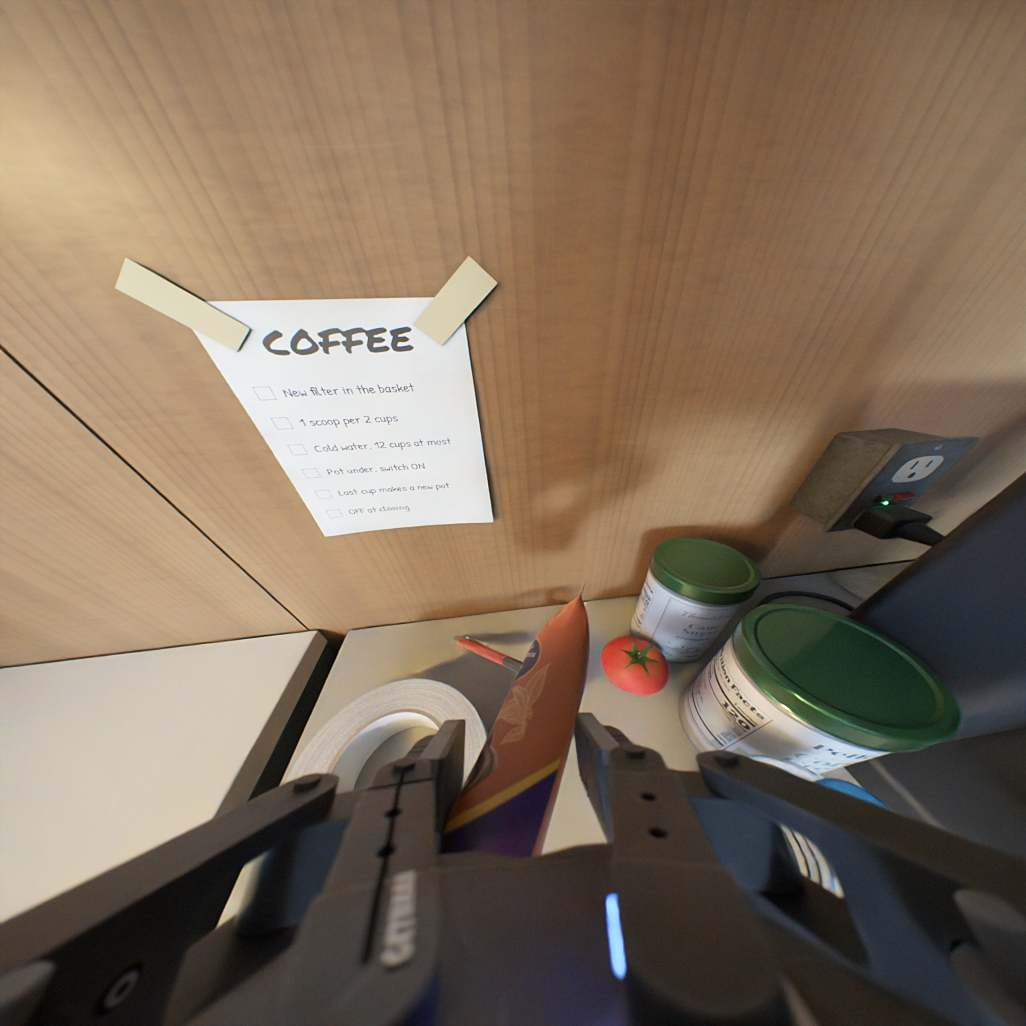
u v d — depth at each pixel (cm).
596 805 7.8
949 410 25.6
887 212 16.3
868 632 17.0
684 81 12.6
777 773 6.0
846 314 19.4
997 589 13.5
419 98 12.0
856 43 12.5
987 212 16.8
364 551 27.8
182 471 20.7
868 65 12.9
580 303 17.2
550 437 22.6
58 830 20.3
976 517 13.9
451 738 8.7
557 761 8.6
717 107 13.1
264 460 21.0
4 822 20.8
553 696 10.2
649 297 17.5
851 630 17.2
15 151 11.7
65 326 15.1
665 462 25.4
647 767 6.5
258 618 32.3
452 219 14.4
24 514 21.4
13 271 13.7
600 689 27.9
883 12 12.1
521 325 17.6
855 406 24.1
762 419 23.9
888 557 40.6
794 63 12.6
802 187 15.2
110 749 24.6
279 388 17.9
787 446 26.0
